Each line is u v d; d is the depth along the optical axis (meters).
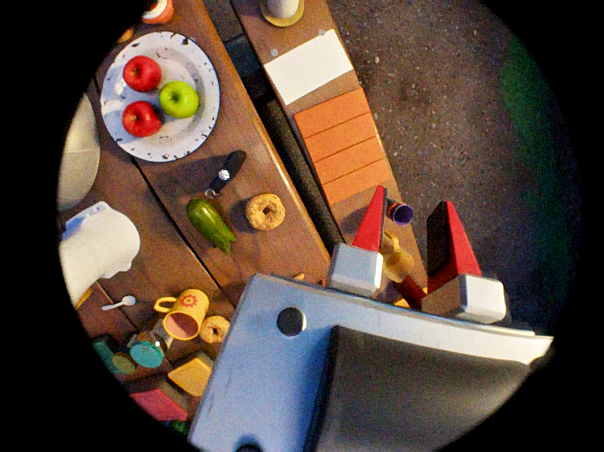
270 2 0.617
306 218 0.599
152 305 0.592
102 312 0.573
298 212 0.586
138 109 0.403
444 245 0.078
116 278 0.554
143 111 0.407
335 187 0.885
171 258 0.565
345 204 0.931
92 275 0.384
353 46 1.293
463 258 0.072
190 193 0.529
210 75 0.451
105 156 0.471
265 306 0.052
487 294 0.061
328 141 0.832
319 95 0.799
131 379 0.657
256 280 0.055
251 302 0.052
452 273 0.071
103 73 0.417
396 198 0.960
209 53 0.453
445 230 0.082
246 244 0.587
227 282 0.608
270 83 0.766
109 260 0.440
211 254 0.579
